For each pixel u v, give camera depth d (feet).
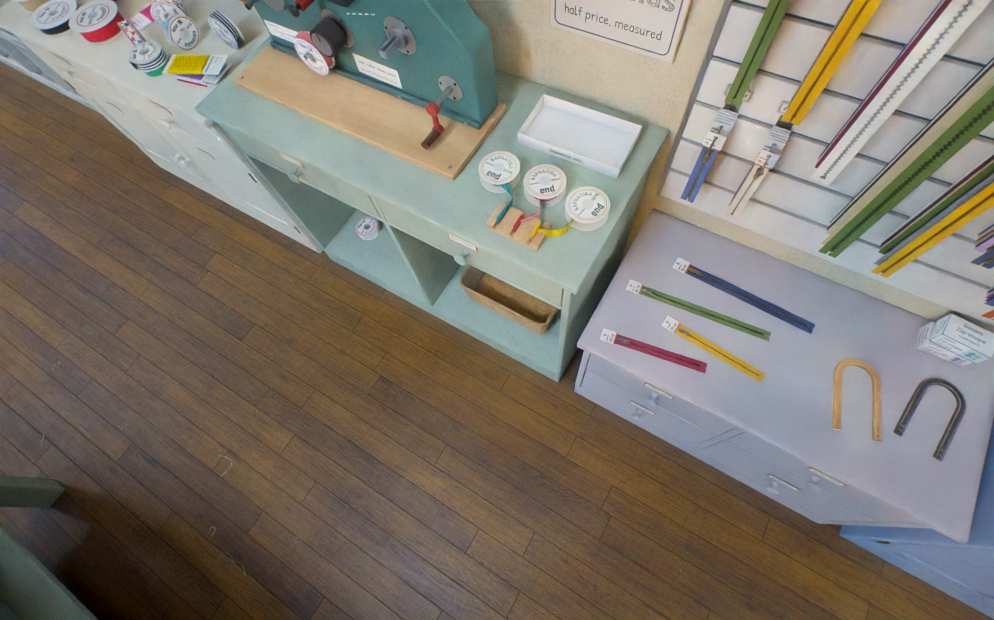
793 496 4.290
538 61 3.544
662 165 3.755
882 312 3.663
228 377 5.756
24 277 6.640
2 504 4.813
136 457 5.447
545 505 4.873
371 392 5.525
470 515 4.895
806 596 4.371
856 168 2.864
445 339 5.717
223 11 4.754
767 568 4.486
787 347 3.615
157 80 4.409
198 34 4.527
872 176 2.852
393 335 5.797
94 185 7.243
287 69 3.934
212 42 4.568
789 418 3.405
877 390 3.413
